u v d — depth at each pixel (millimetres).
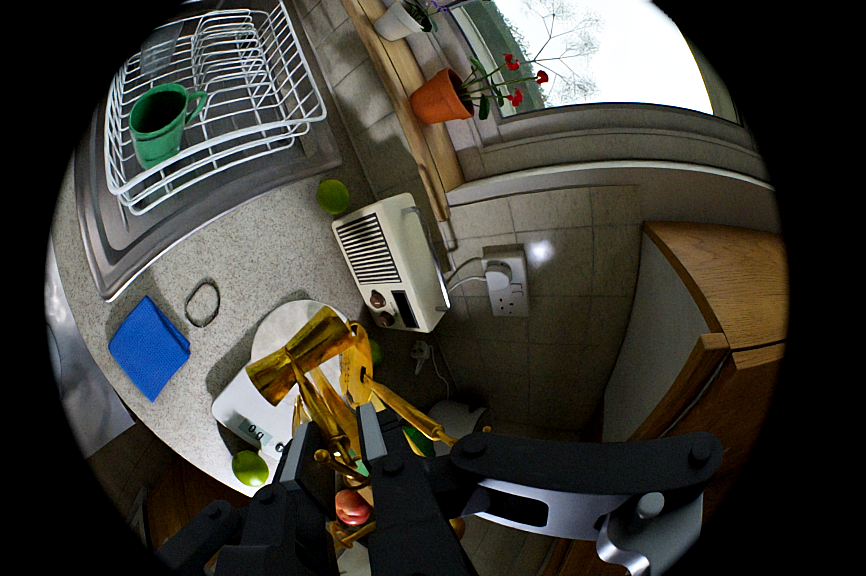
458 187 450
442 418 598
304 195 342
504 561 321
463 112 301
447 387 755
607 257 307
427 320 399
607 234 286
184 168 152
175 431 140
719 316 62
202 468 155
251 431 234
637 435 145
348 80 320
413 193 439
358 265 403
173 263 172
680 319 132
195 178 170
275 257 307
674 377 127
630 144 241
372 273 393
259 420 250
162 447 385
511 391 680
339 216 408
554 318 442
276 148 266
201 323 208
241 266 261
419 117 337
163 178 128
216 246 226
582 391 515
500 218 383
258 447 237
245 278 267
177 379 166
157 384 132
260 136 256
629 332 323
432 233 479
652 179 188
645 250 236
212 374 214
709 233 119
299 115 304
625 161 256
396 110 314
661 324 183
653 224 208
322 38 250
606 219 274
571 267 359
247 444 235
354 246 381
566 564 142
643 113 184
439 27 265
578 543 178
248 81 198
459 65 328
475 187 377
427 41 293
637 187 210
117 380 77
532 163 396
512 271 401
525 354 550
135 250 117
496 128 400
